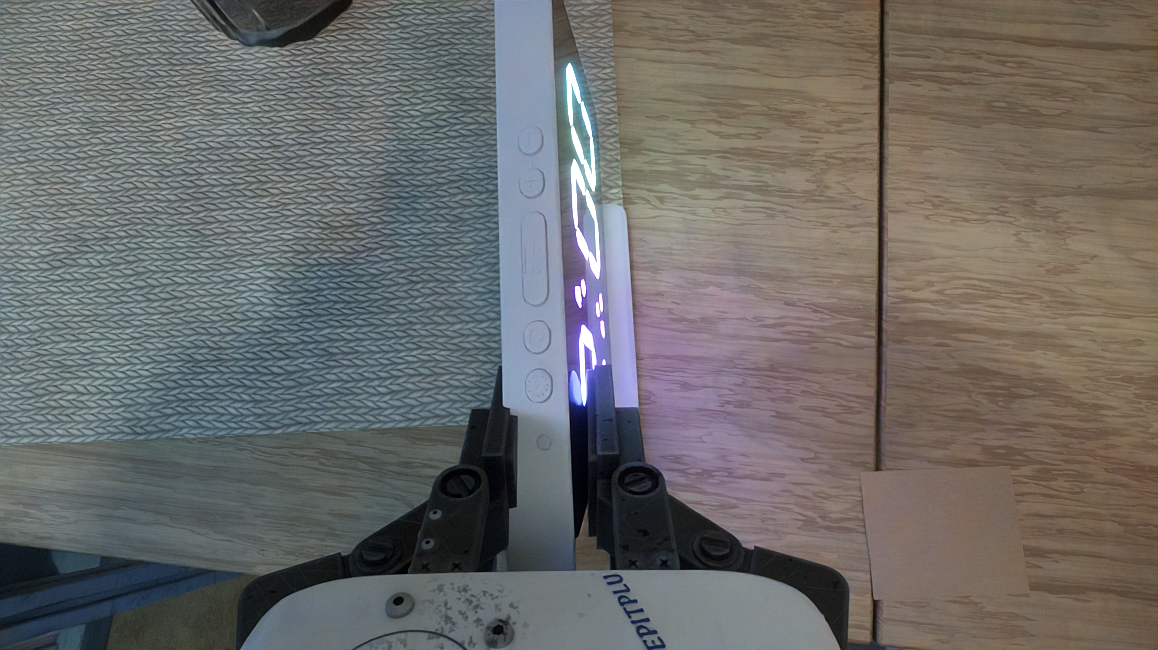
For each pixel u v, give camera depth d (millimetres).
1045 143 276
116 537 253
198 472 257
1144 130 276
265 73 290
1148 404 253
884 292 266
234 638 1047
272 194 278
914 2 292
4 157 285
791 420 255
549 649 96
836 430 254
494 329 263
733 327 264
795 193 275
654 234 272
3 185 282
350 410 258
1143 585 239
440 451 257
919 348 260
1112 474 248
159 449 260
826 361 260
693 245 271
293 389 260
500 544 149
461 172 278
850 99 283
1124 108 279
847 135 279
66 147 285
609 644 97
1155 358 256
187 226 276
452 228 273
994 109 280
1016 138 277
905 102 282
